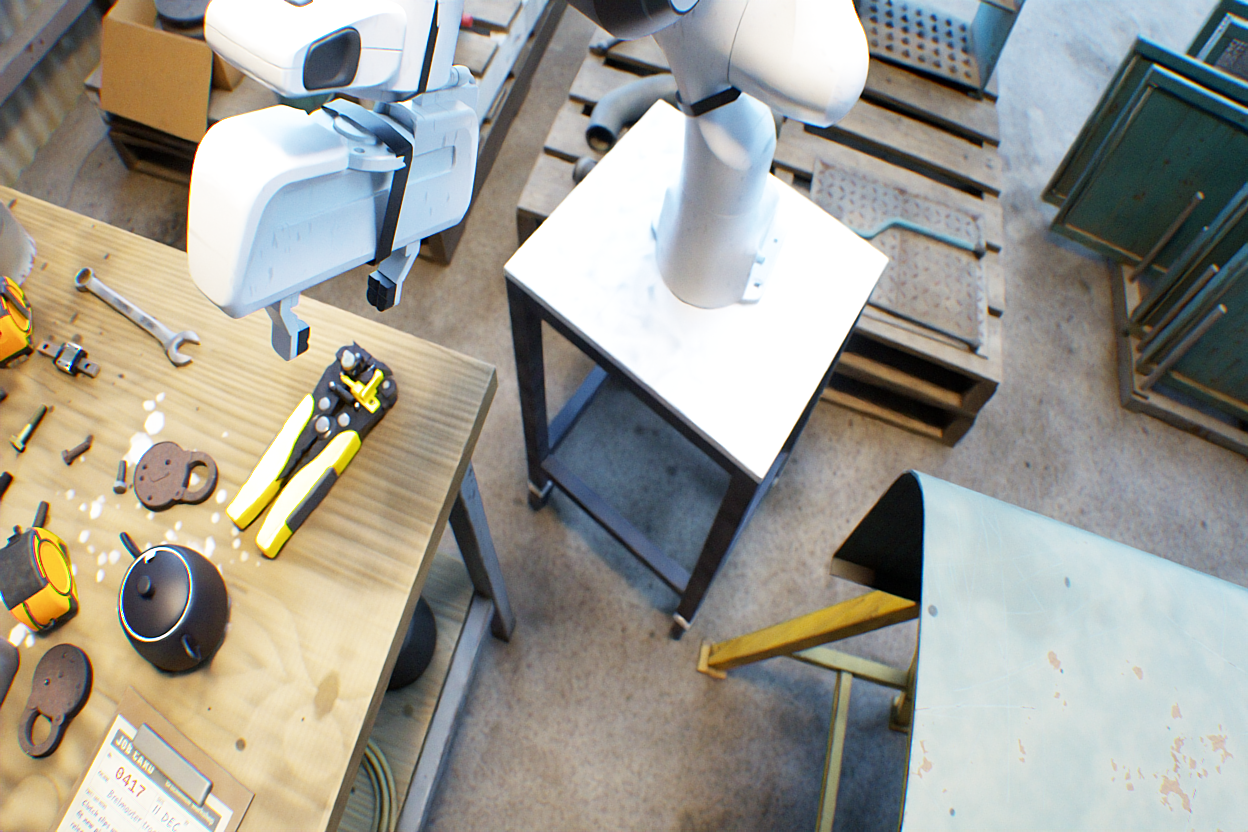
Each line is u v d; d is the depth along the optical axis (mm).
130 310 757
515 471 1634
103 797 548
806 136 1732
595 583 1536
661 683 1454
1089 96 2372
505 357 1756
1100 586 549
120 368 734
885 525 747
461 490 868
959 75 1850
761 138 785
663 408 928
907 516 718
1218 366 1660
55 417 704
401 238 428
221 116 1676
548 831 1323
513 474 1630
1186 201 1707
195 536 661
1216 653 523
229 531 666
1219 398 1715
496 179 1996
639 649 1482
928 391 1585
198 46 1604
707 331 950
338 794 578
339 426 700
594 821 1335
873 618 1002
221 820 553
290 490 662
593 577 1541
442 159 433
